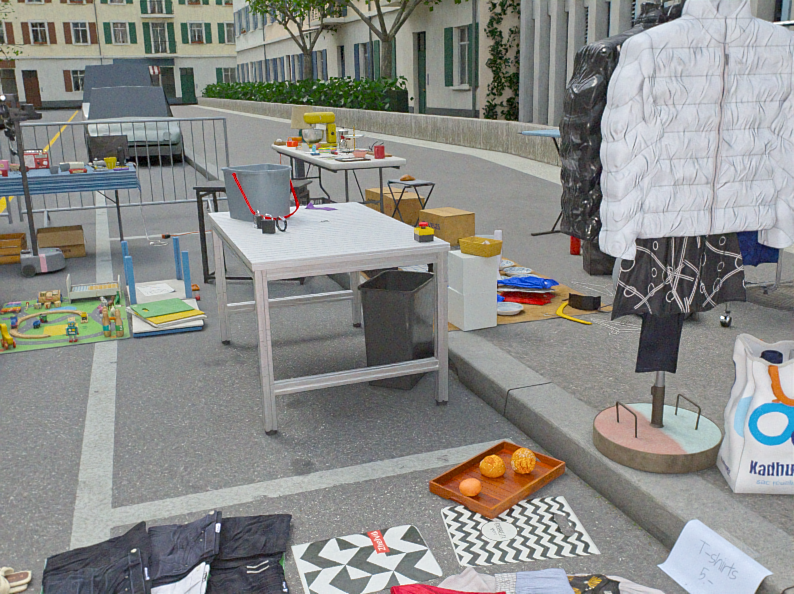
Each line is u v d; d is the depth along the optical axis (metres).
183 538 2.526
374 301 3.679
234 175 3.983
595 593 2.190
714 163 2.319
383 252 3.281
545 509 2.689
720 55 2.239
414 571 2.365
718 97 2.269
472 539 2.523
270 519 2.617
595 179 2.599
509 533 2.552
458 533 2.558
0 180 6.435
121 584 2.258
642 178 2.280
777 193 2.400
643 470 2.680
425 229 3.412
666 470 2.654
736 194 2.362
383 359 3.753
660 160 2.286
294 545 2.513
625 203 2.286
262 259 3.152
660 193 2.307
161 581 2.323
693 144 2.286
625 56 2.244
